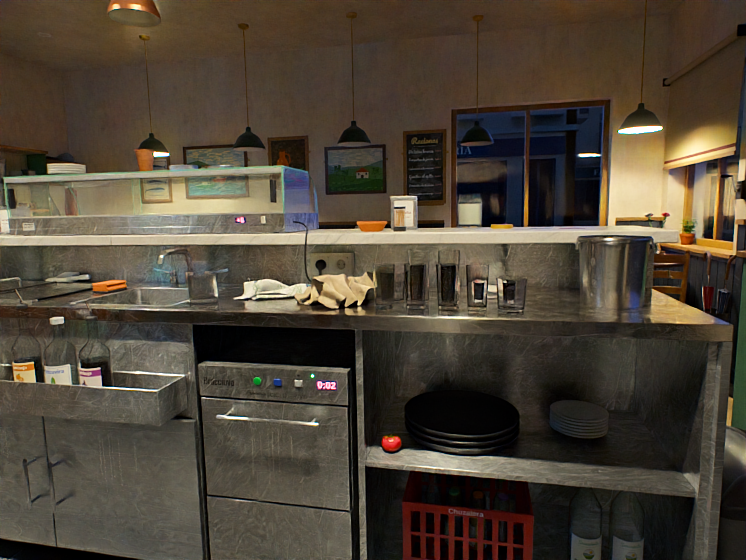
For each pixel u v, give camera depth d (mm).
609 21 4528
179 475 1493
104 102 5744
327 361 1440
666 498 1398
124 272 2075
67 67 5637
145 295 1885
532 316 1248
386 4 4094
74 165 2038
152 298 1880
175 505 1510
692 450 1233
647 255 1315
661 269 4568
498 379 1787
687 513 1259
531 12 4316
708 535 1188
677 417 1327
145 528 1546
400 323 1285
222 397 1444
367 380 1401
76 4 3984
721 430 1151
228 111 5431
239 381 1414
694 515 1218
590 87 4631
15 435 1612
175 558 1536
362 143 4537
